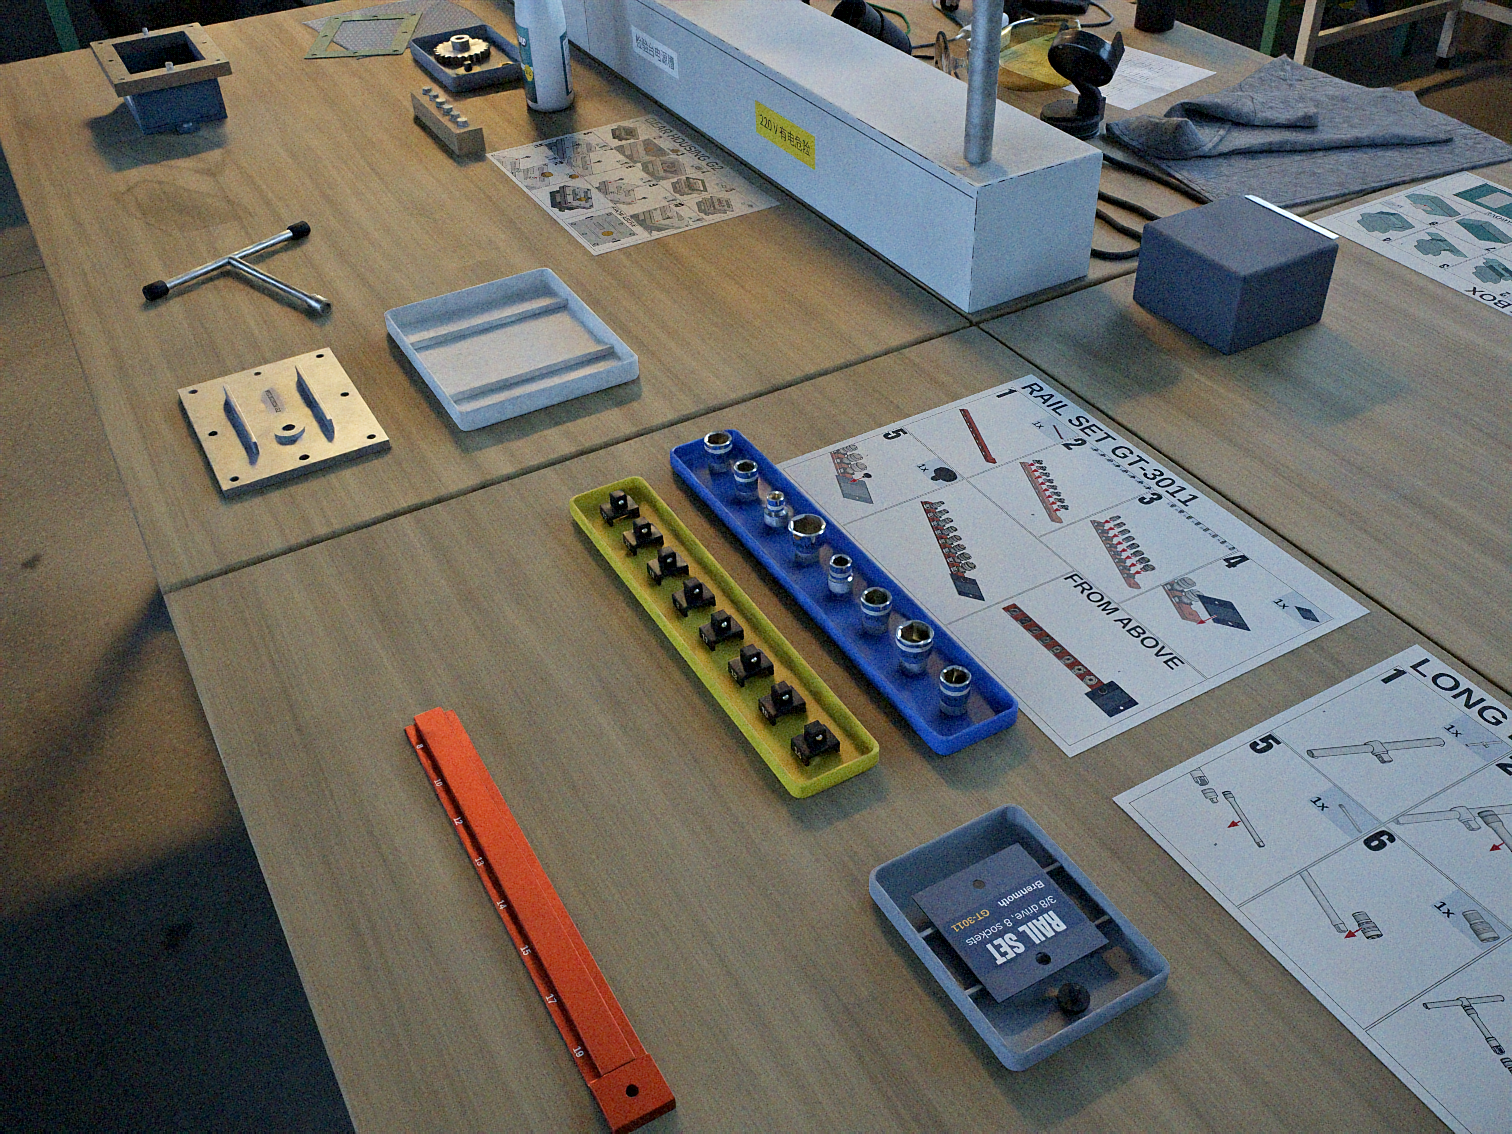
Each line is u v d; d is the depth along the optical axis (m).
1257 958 0.709
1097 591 0.936
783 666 0.886
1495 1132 0.633
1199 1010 0.687
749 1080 0.666
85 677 2.090
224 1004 1.637
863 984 0.705
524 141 1.584
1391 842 0.763
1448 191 1.396
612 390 1.158
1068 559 0.964
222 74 1.627
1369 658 0.877
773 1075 0.668
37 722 2.018
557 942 0.721
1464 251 1.296
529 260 1.350
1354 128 1.503
